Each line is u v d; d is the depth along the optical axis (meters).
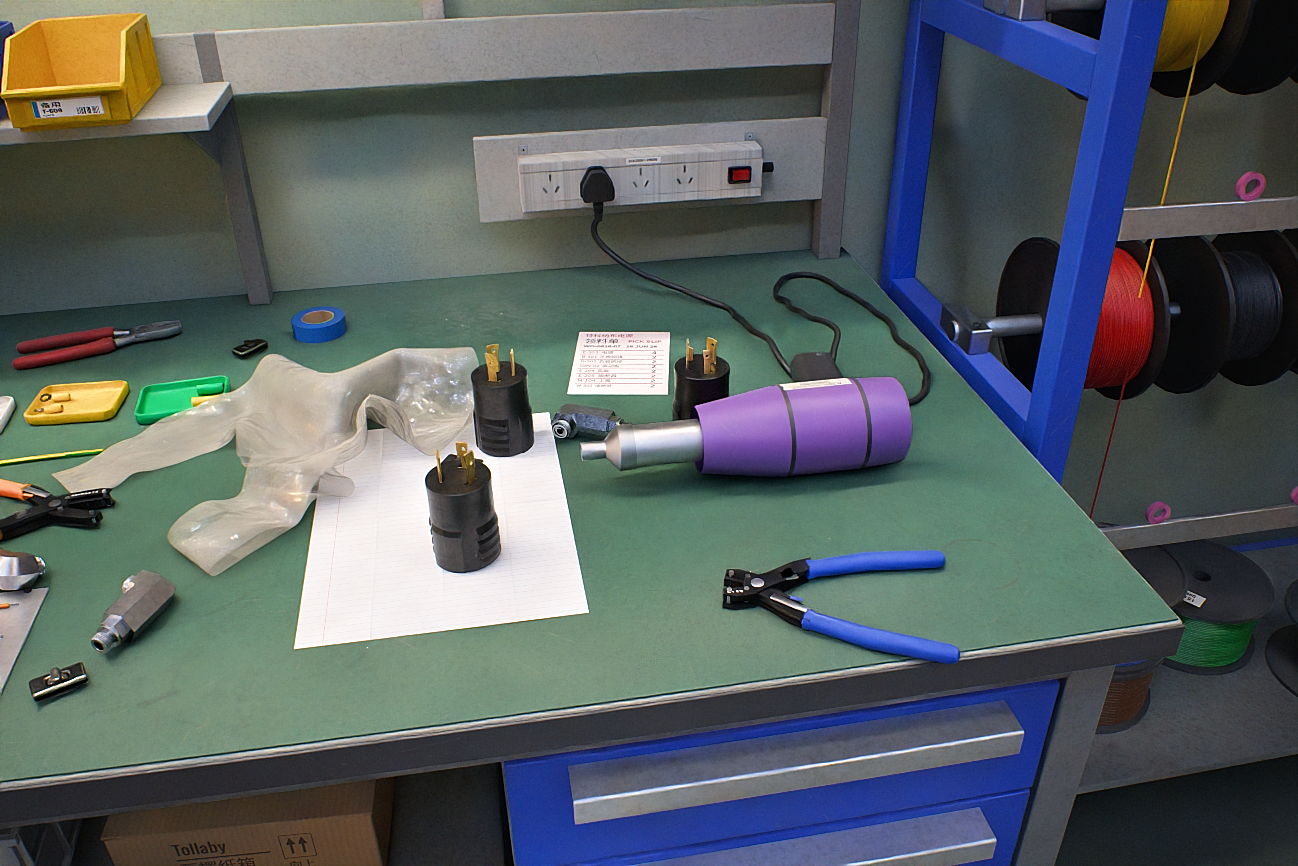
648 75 1.255
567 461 0.952
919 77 1.249
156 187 1.218
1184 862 1.499
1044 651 0.747
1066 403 1.023
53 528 0.870
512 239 1.329
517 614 0.774
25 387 1.082
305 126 1.214
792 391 0.896
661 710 0.707
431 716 0.690
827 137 1.272
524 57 1.162
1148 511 1.121
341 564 0.826
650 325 1.191
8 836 1.118
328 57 1.125
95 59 1.068
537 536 0.855
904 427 0.895
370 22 1.170
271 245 1.277
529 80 1.233
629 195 1.229
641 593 0.795
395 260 1.315
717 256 1.366
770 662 0.731
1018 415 1.081
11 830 1.126
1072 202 0.942
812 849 0.848
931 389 1.060
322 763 0.677
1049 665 0.756
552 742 0.704
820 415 0.883
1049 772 0.875
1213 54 1.031
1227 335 1.172
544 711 0.696
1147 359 1.191
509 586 0.802
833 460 0.896
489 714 0.691
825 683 0.723
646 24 1.167
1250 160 1.461
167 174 1.212
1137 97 0.872
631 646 0.746
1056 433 1.040
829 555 0.832
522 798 0.775
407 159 1.254
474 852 1.278
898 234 1.350
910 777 0.844
